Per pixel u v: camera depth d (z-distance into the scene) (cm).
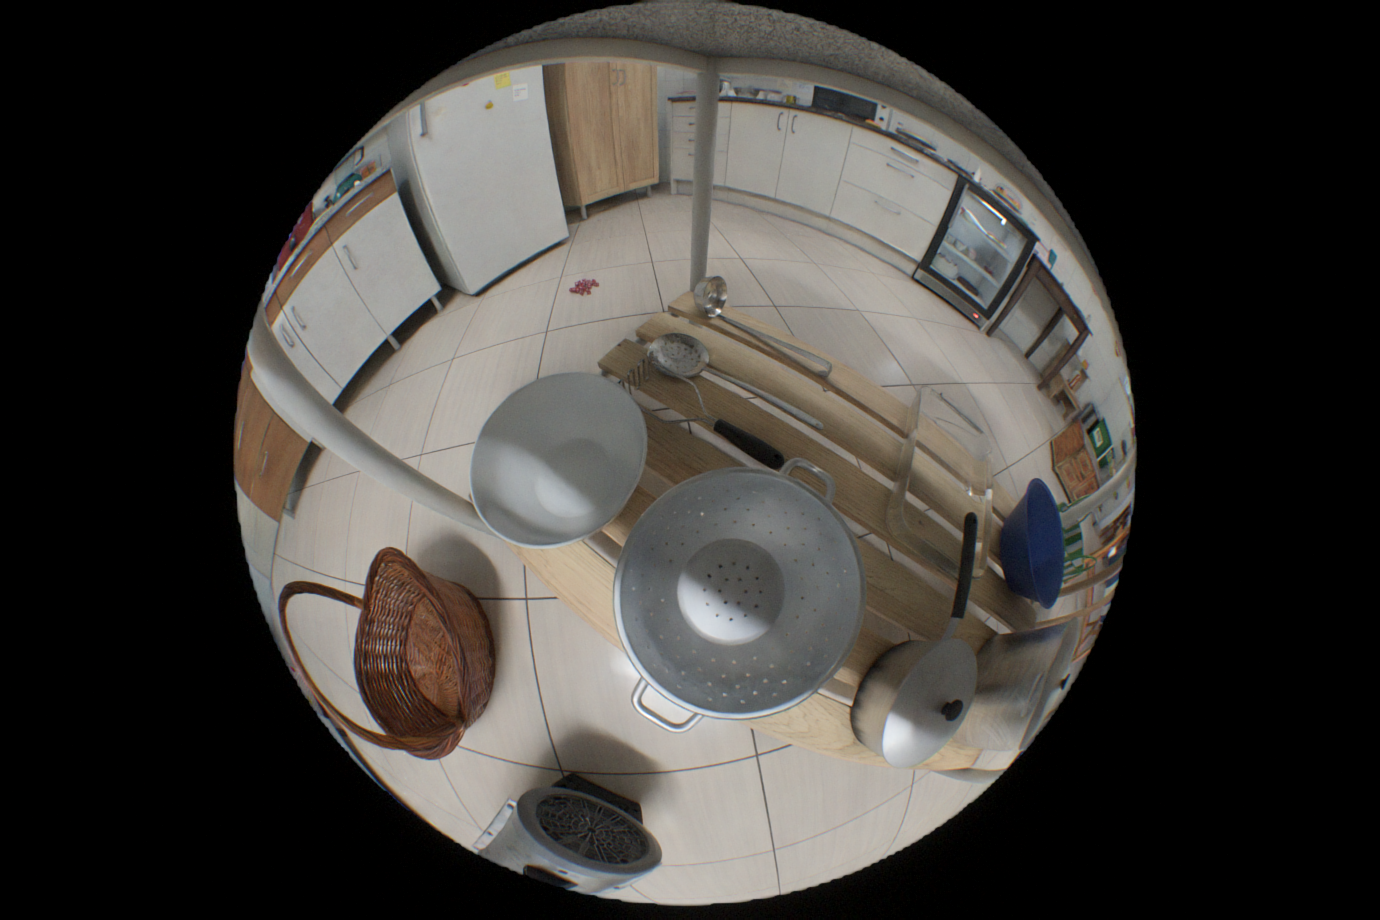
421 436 67.4
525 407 35.9
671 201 164.0
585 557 33.7
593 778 31.2
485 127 41.0
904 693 17.5
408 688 30.3
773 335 53.2
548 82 47.8
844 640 20.9
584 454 39.3
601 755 34.6
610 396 36.3
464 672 29.1
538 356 81.2
